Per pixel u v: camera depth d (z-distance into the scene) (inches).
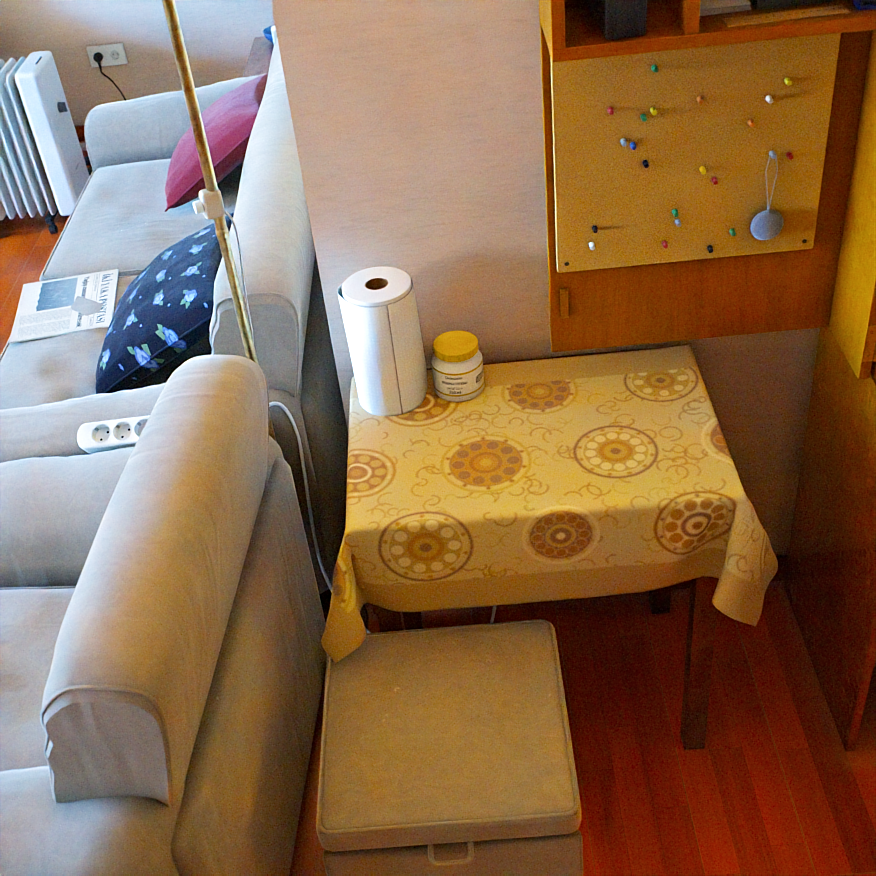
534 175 76.11
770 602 98.39
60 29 185.00
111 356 101.38
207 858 61.86
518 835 66.04
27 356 109.69
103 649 55.00
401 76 71.68
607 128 67.97
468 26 69.83
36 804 60.80
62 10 183.12
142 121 144.59
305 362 94.06
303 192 94.56
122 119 144.96
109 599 57.06
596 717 90.61
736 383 87.29
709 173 69.94
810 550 90.39
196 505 63.13
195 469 65.07
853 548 79.75
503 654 74.58
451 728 70.36
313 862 82.90
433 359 80.07
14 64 160.79
